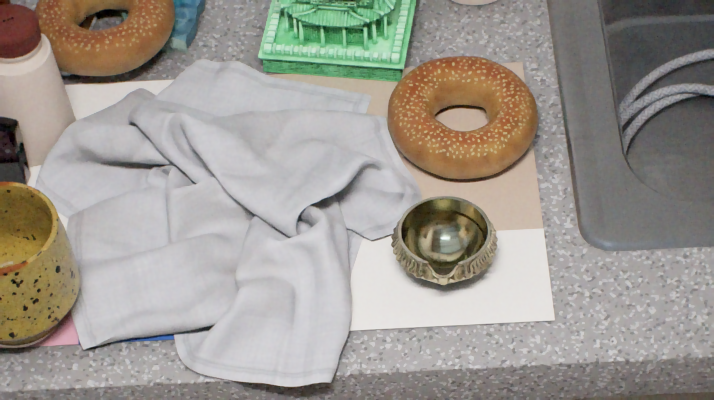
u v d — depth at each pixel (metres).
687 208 1.361
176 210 1.348
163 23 1.436
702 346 1.291
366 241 1.354
